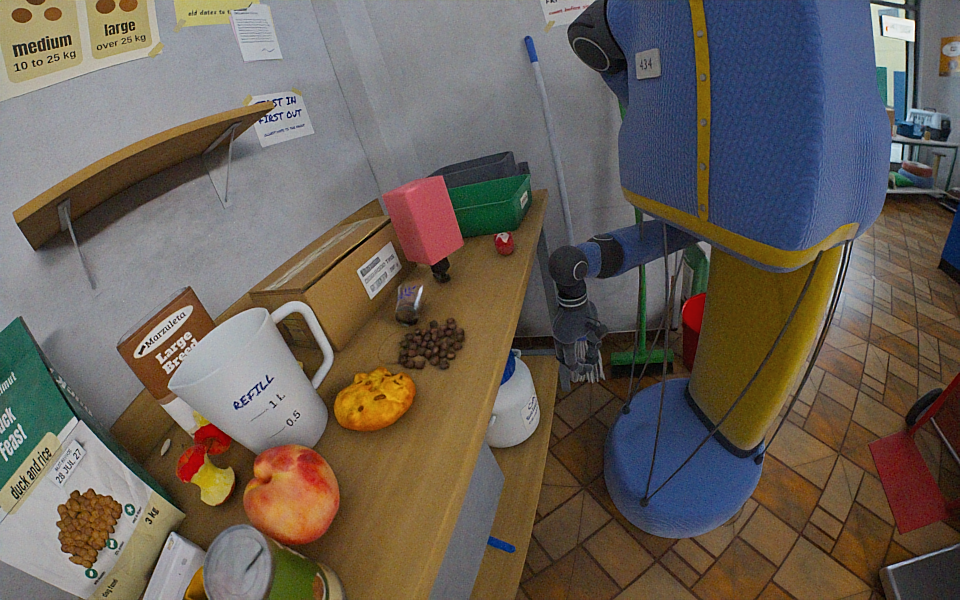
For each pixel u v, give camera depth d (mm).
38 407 109
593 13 399
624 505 726
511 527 679
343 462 291
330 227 907
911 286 642
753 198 259
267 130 689
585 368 664
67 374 234
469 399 327
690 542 603
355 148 1022
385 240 587
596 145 994
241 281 627
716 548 544
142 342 289
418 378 378
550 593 633
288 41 715
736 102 236
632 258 591
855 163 177
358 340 491
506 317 432
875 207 191
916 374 395
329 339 463
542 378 1100
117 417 315
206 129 397
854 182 189
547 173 1106
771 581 348
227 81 557
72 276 265
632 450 800
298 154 793
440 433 298
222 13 484
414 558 192
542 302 1431
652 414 874
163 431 386
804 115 169
